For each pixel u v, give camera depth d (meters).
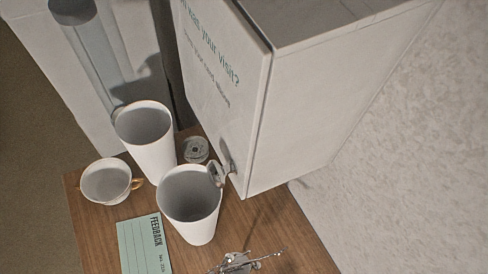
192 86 0.345
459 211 0.222
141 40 0.695
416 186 0.249
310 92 0.202
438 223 0.243
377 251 0.337
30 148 1.568
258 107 0.192
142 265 0.457
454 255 0.241
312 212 0.459
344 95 0.225
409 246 0.285
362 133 0.285
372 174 0.295
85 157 1.530
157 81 0.819
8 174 1.499
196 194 0.429
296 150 0.278
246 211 0.494
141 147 0.381
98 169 0.497
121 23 0.644
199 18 0.228
